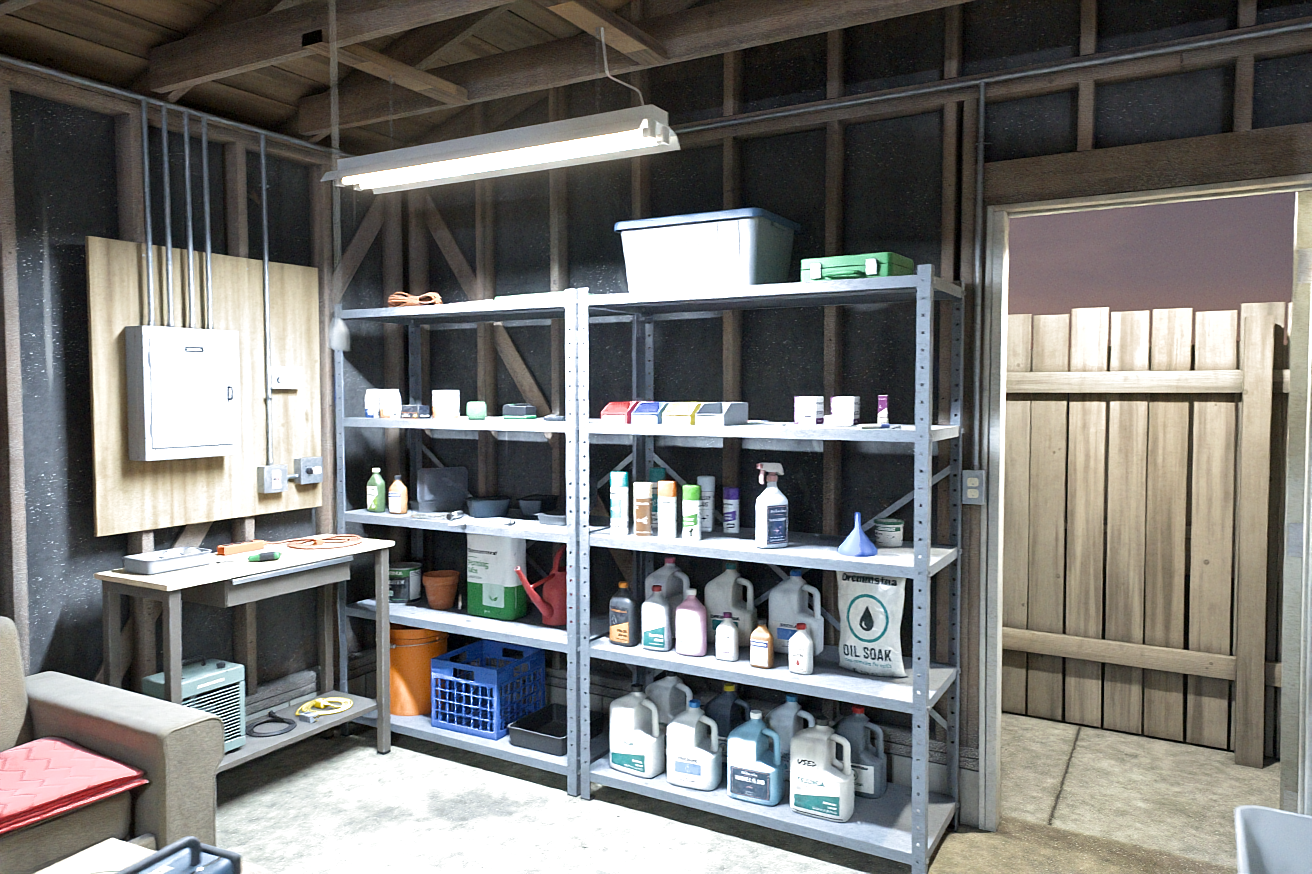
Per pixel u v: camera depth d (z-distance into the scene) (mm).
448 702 3714
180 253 3347
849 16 2592
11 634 2745
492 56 3226
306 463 3781
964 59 3123
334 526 3997
